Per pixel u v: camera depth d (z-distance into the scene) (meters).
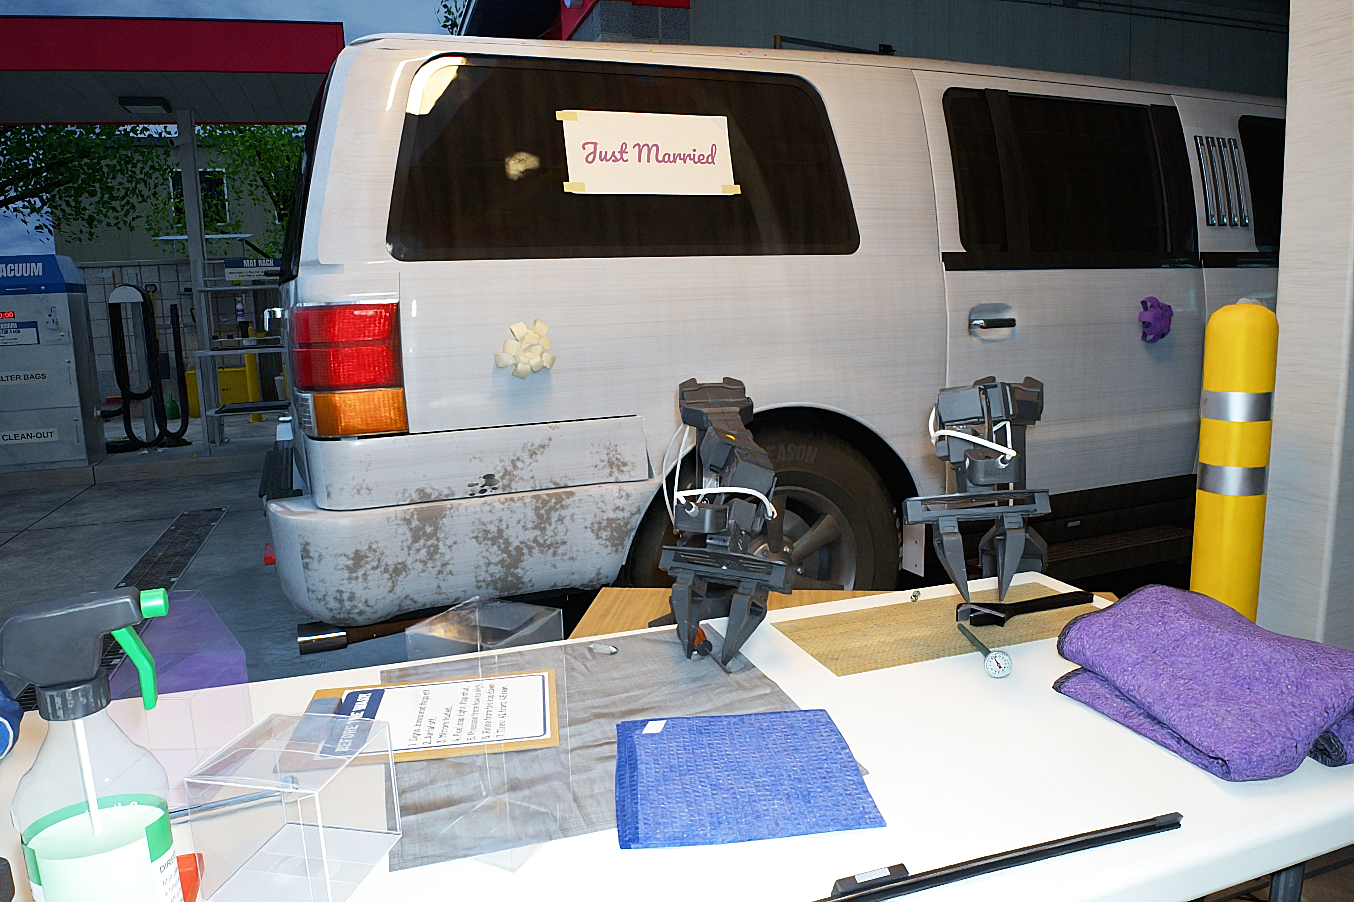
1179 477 2.912
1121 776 0.729
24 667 0.446
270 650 3.086
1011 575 0.955
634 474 2.161
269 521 2.033
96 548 4.524
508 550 2.083
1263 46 8.060
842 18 6.785
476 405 2.017
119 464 6.372
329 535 1.902
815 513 2.494
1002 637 1.036
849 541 2.477
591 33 5.689
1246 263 2.906
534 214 2.064
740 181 2.255
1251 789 0.698
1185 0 7.686
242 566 4.132
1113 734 0.800
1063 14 7.363
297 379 1.928
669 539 2.259
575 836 0.678
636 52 2.198
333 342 1.880
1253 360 1.512
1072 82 2.718
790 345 2.289
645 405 2.168
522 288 2.035
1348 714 0.743
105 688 0.468
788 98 2.330
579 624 1.600
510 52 2.071
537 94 2.086
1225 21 7.887
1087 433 2.707
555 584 2.169
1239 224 2.910
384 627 2.369
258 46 5.813
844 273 2.342
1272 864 0.651
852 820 0.674
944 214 2.465
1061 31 7.380
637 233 2.155
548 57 2.102
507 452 2.055
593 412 2.122
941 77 2.519
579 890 0.614
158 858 0.480
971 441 0.961
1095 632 0.880
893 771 0.756
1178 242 2.801
